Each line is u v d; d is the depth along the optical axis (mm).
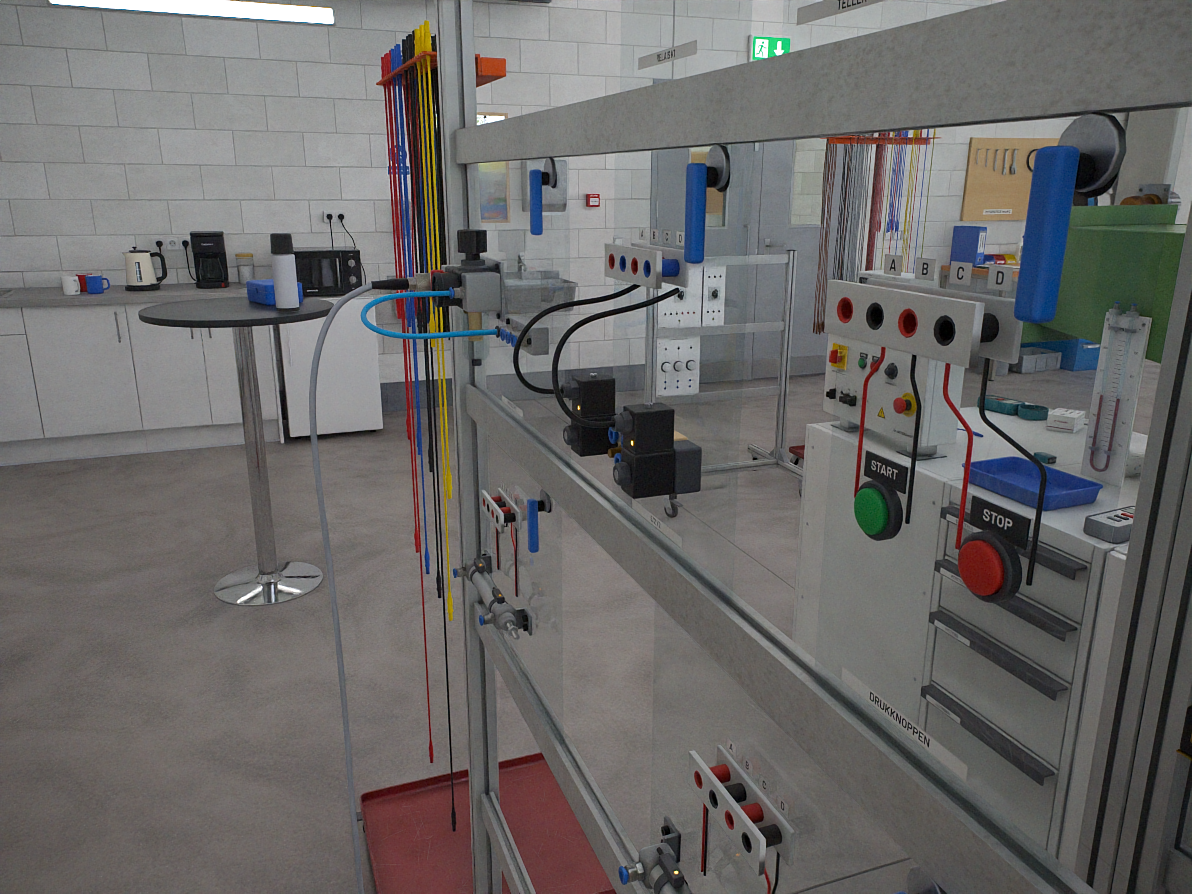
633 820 2249
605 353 6707
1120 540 1719
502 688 2829
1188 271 764
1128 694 858
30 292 5078
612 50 6149
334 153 5698
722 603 595
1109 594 1700
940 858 410
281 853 2143
